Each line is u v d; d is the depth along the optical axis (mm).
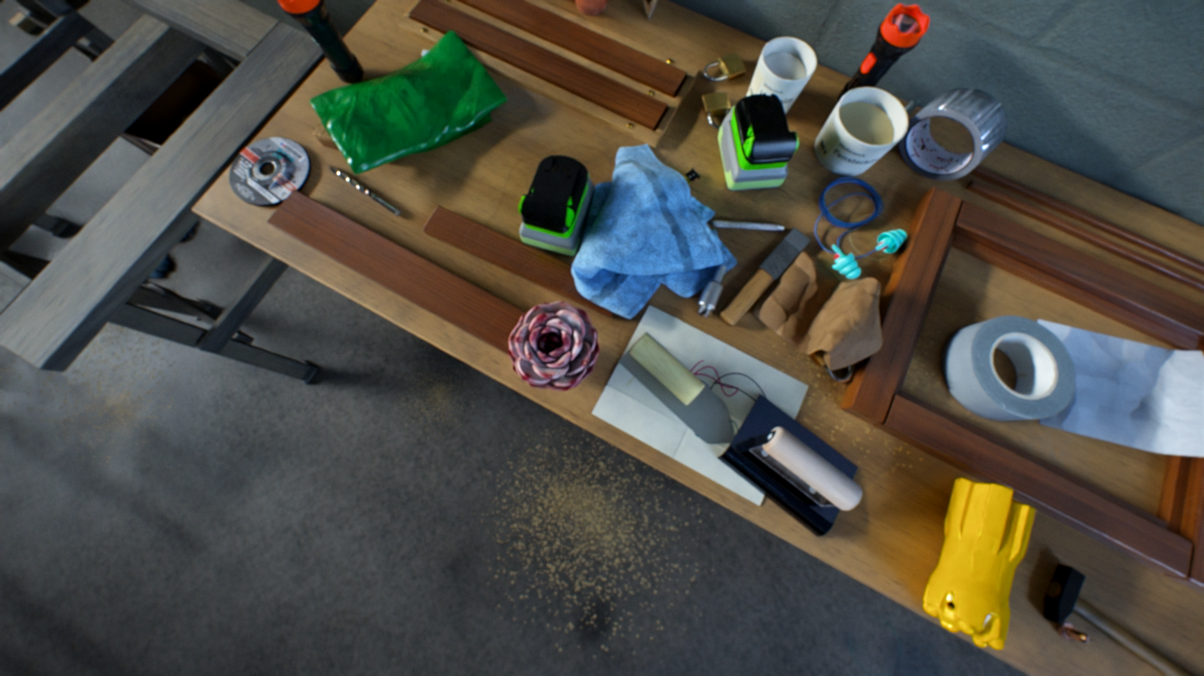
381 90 654
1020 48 603
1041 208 670
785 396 585
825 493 488
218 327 1142
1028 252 617
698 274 624
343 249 608
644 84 707
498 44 711
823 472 484
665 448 564
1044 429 582
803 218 658
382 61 720
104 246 728
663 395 581
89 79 855
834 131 629
